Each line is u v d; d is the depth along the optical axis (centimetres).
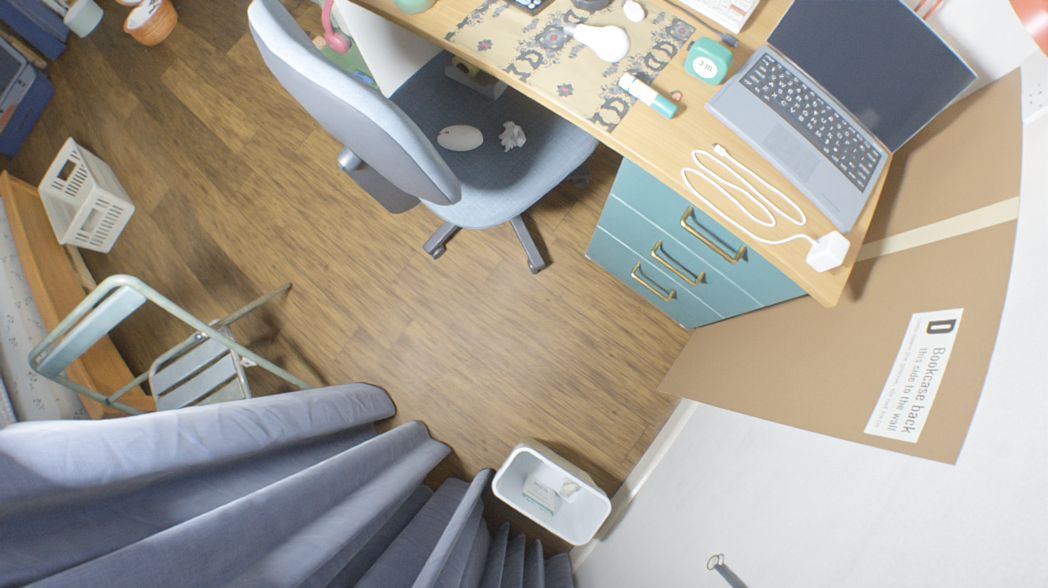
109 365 94.6
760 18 66.6
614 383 125.5
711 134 60.8
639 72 62.8
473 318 129.0
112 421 35.3
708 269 80.5
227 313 128.2
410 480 81.7
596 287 131.3
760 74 61.7
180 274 130.7
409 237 134.0
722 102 60.4
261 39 41.7
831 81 59.2
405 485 78.0
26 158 144.4
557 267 132.4
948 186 53.9
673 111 58.8
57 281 95.6
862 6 47.4
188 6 161.0
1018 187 37.9
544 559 114.3
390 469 84.5
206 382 84.1
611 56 59.6
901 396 43.4
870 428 45.3
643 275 108.0
